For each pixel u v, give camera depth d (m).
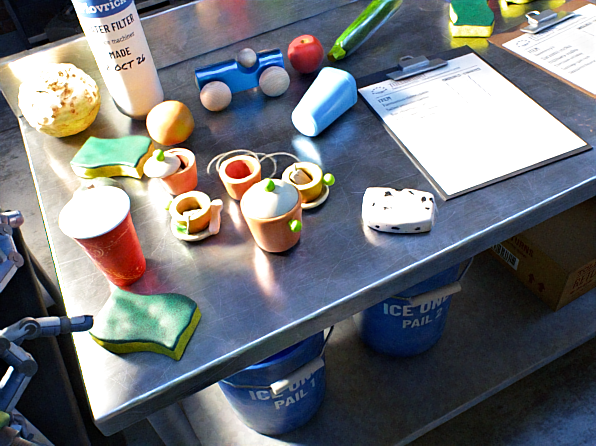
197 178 0.823
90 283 0.708
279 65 0.924
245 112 0.922
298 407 1.149
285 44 1.057
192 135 0.870
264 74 0.910
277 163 0.826
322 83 0.850
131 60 0.845
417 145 0.814
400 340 1.252
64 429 0.990
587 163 0.756
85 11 0.785
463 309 1.389
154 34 0.998
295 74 0.983
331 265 0.685
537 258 1.325
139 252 0.684
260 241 0.693
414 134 0.831
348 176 0.790
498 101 0.863
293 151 0.841
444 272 1.071
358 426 1.218
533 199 0.723
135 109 0.901
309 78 0.970
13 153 2.461
